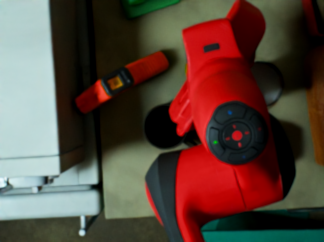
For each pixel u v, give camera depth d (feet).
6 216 4.136
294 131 3.847
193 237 2.370
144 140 3.879
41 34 3.221
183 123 2.935
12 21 3.224
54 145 3.234
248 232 4.198
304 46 3.832
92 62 4.153
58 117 3.256
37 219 6.902
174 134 3.852
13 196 4.139
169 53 3.860
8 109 3.237
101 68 3.876
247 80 2.400
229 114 2.225
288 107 3.845
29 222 6.906
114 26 3.867
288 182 2.468
